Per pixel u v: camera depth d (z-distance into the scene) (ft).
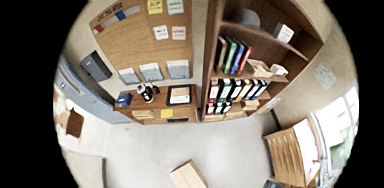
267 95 3.500
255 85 2.295
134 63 1.942
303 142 2.069
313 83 2.425
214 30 0.959
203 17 1.369
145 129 4.584
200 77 3.121
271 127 5.415
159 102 2.753
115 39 1.109
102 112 2.648
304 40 1.255
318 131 1.978
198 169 3.728
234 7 1.149
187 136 4.746
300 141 2.124
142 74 2.225
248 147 4.573
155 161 3.633
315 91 2.346
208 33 1.362
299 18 0.641
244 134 5.062
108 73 1.730
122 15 0.721
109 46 1.156
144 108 2.551
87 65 0.946
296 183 1.407
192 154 4.185
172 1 0.912
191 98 2.955
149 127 4.706
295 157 2.065
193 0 1.004
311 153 1.692
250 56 2.411
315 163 1.270
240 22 1.069
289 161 2.315
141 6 0.790
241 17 0.989
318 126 2.126
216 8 0.720
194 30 1.625
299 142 2.103
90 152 2.180
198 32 1.685
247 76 2.055
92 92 1.563
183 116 4.044
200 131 5.000
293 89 3.917
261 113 5.803
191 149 4.341
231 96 2.664
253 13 0.878
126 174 2.665
